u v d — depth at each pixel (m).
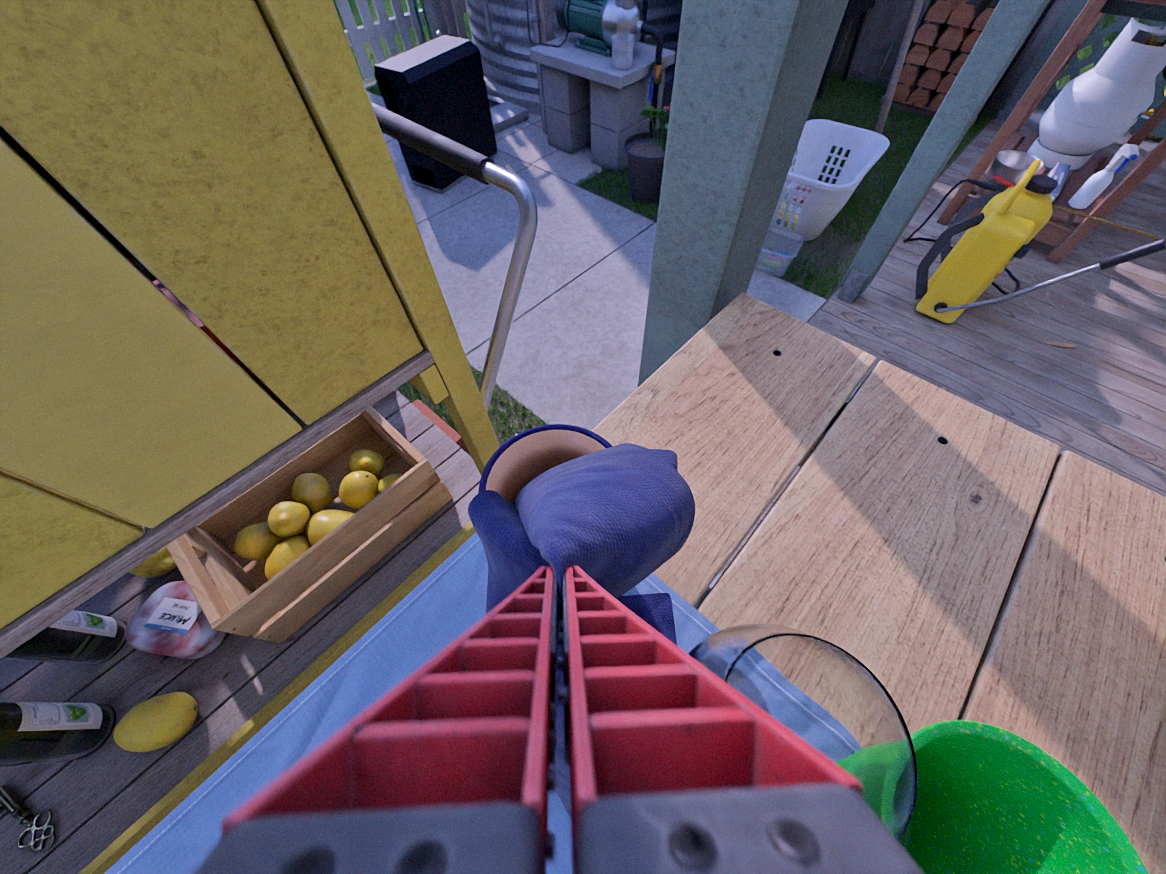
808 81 0.329
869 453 0.350
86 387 0.283
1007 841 0.177
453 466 0.929
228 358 0.336
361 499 0.823
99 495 0.323
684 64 0.328
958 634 0.276
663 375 0.399
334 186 0.323
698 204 0.395
